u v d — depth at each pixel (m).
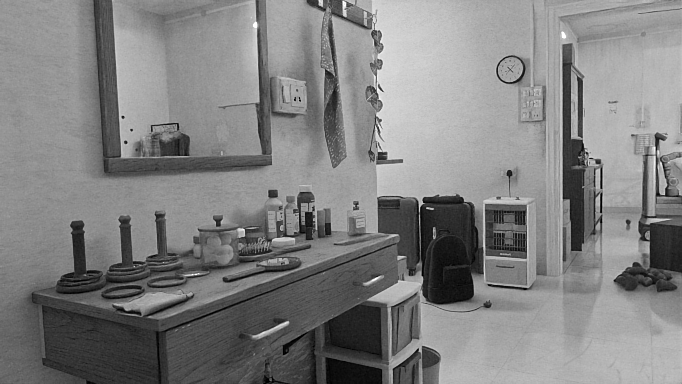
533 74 4.059
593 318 3.041
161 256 1.029
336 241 1.302
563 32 6.687
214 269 1.010
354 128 1.839
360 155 1.879
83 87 0.955
